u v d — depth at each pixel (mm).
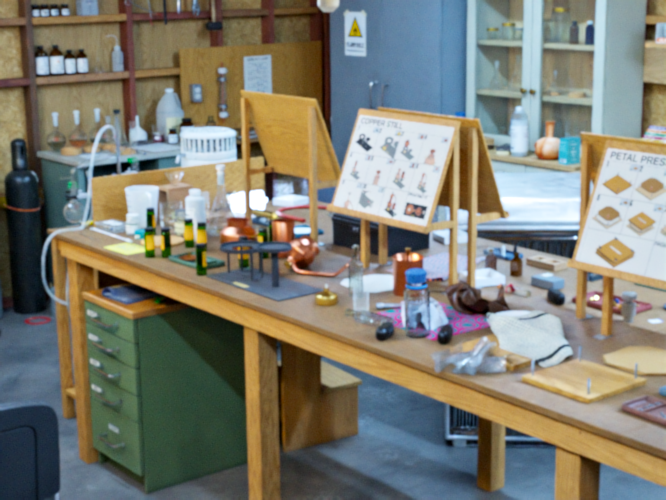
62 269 4942
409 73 6535
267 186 7806
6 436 2921
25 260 6560
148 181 4697
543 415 2672
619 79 5794
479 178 3635
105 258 4207
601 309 3391
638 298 3504
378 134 3705
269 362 3597
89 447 4598
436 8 6300
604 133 5792
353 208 3711
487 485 4325
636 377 2787
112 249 4195
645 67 5885
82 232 4476
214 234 4415
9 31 6593
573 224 4478
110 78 6917
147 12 7092
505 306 3362
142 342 4220
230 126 7461
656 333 3170
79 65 6815
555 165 5765
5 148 6691
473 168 3537
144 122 7202
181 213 4351
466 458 4618
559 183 4832
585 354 3007
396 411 5114
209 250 4165
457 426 4711
